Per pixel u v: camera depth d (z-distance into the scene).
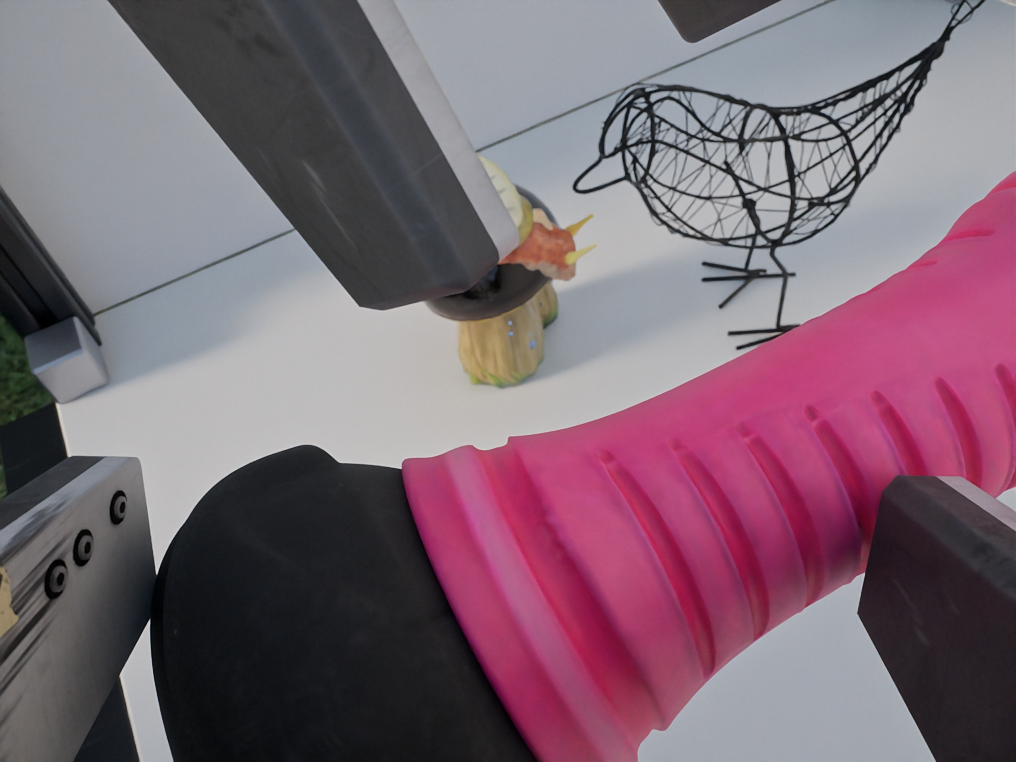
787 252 0.425
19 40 0.354
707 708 0.283
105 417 0.403
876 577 0.093
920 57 0.308
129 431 0.396
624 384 0.380
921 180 0.450
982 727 0.072
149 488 0.372
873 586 0.094
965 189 0.441
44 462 0.393
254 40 0.064
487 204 0.071
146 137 0.408
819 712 0.278
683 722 0.280
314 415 0.389
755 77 0.535
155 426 0.396
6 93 0.365
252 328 0.433
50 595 0.074
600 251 0.442
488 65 0.480
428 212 0.067
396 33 0.064
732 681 0.287
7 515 0.075
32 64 0.362
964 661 0.075
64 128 0.386
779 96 0.518
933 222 0.427
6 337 1.822
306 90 0.064
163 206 0.435
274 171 0.076
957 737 0.076
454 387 0.391
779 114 0.317
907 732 0.271
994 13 0.553
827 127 0.491
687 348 0.390
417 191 0.066
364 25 0.063
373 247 0.073
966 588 0.075
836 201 0.319
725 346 0.388
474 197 0.070
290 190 0.077
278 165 0.075
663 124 0.512
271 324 0.434
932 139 0.472
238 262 0.471
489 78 0.486
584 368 0.389
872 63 0.530
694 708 0.283
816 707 0.279
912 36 0.546
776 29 0.571
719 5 0.108
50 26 0.357
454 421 0.377
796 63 0.540
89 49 0.370
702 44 0.554
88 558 0.081
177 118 0.409
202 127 0.419
